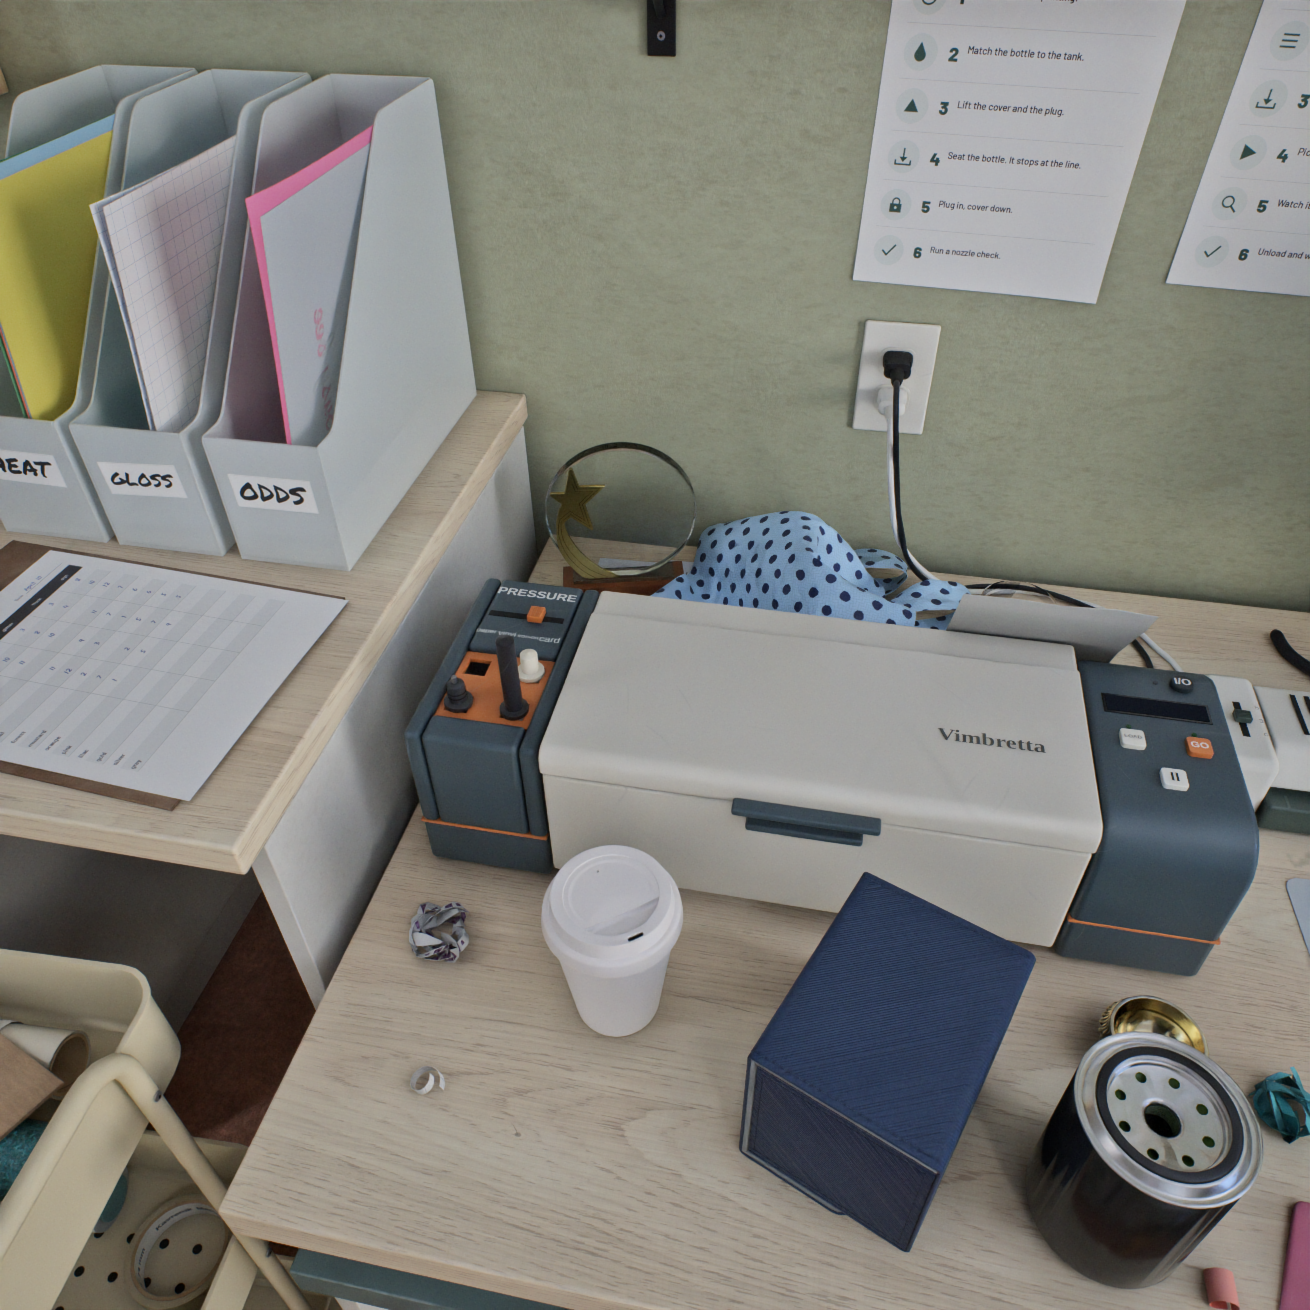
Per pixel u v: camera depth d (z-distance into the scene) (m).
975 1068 0.559
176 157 0.887
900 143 0.862
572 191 0.941
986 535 1.092
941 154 0.861
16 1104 0.678
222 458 0.796
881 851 0.703
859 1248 0.605
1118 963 0.735
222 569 0.851
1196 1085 0.552
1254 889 0.795
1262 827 0.834
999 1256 0.601
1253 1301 0.582
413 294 0.902
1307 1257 0.594
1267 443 0.968
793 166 0.891
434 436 0.987
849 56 0.828
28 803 0.660
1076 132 0.832
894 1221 0.581
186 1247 0.927
